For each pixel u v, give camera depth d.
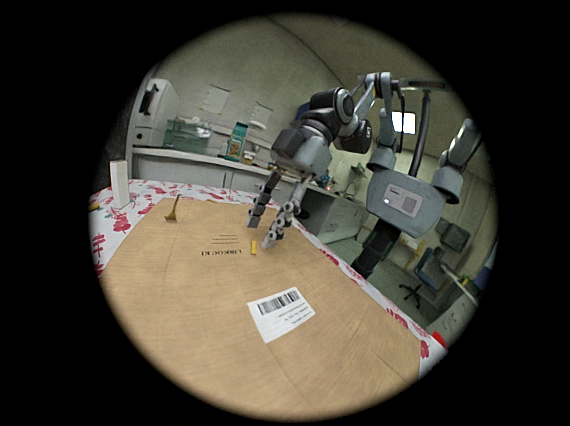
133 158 0.194
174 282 0.077
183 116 0.531
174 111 0.384
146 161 0.256
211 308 0.079
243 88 0.682
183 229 0.154
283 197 0.916
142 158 0.233
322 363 0.057
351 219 2.093
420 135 0.299
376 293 0.176
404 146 1.832
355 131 0.170
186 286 0.083
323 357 0.063
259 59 0.520
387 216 0.414
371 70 0.608
